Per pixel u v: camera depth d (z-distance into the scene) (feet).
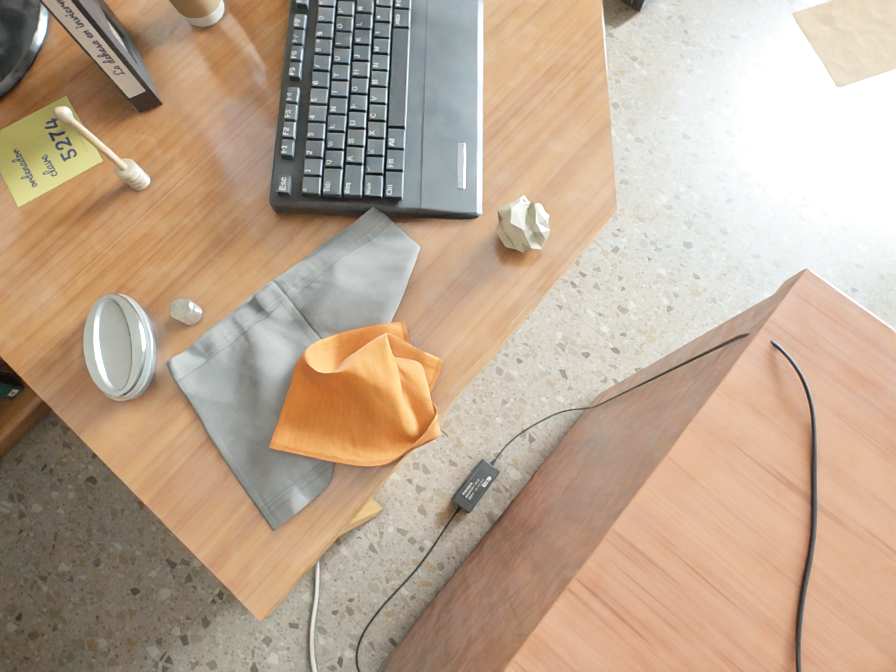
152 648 3.563
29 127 1.800
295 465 1.503
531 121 1.800
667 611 1.353
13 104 1.822
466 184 1.724
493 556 2.762
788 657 1.328
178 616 3.608
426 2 1.859
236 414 1.562
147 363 1.559
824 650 1.331
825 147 4.430
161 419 1.569
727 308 4.105
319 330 1.613
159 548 3.710
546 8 1.908
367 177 1.659
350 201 1.665
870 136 4.452
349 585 3.650
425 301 1.652
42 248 1.698
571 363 4.008
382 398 1.490
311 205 1.659
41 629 3.592
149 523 3.749
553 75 1.842
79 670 3.533
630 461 1.765
